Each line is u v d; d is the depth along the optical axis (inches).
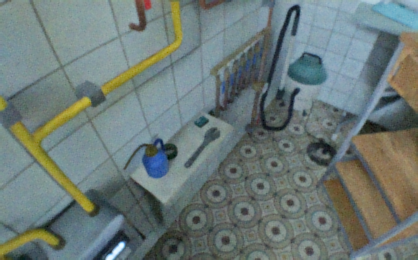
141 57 23.29
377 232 37.27
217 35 33.02
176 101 31.76
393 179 34.67
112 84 19.32
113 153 25.94
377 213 39.62
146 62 21.47
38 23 14.10
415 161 36.78
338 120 70.10
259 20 42.34
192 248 46.35
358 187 43.47
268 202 52.74
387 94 34.11
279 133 67.01
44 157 16.62
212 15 29.93
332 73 68.21
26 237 16.56
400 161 36.95
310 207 51.54
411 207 31.21
